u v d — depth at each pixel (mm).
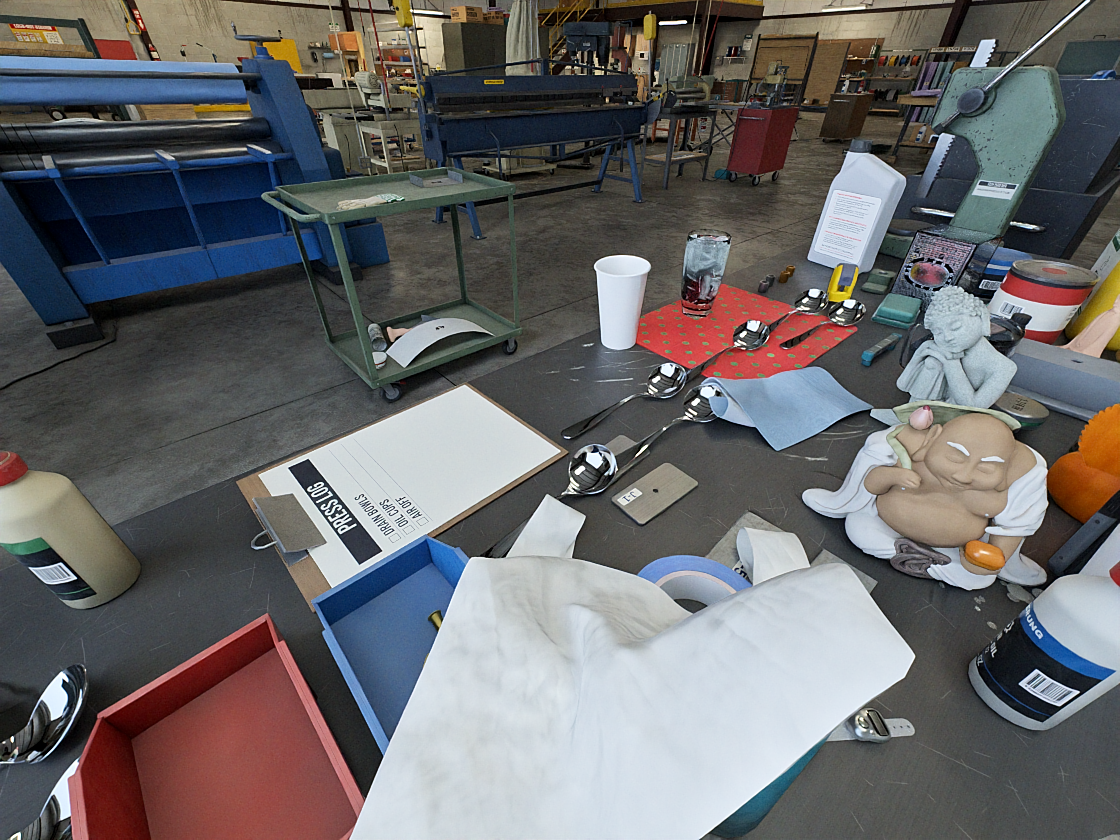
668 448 617
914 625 426
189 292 3291
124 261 2770
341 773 271
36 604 436
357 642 404
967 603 444
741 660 207
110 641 409
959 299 523
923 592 453
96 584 423
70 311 2653
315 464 579
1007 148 1044
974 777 338
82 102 2581
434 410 671
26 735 351
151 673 388
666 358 806
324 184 2129
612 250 4153
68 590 413
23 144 2538
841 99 9389
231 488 552
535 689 304
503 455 595
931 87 12070
